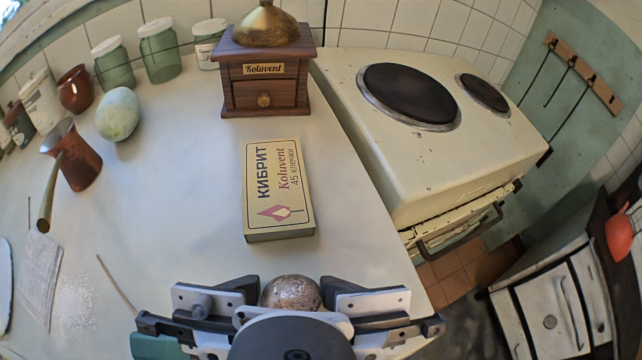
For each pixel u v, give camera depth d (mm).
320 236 227
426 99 361
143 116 302
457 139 329
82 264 161
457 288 1033
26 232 146
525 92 734
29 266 120
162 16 333
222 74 260
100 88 350
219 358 80
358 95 358
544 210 773
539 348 492
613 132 350
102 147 258
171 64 401
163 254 193
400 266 215
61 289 133
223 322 100
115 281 164
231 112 303
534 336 539
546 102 668
